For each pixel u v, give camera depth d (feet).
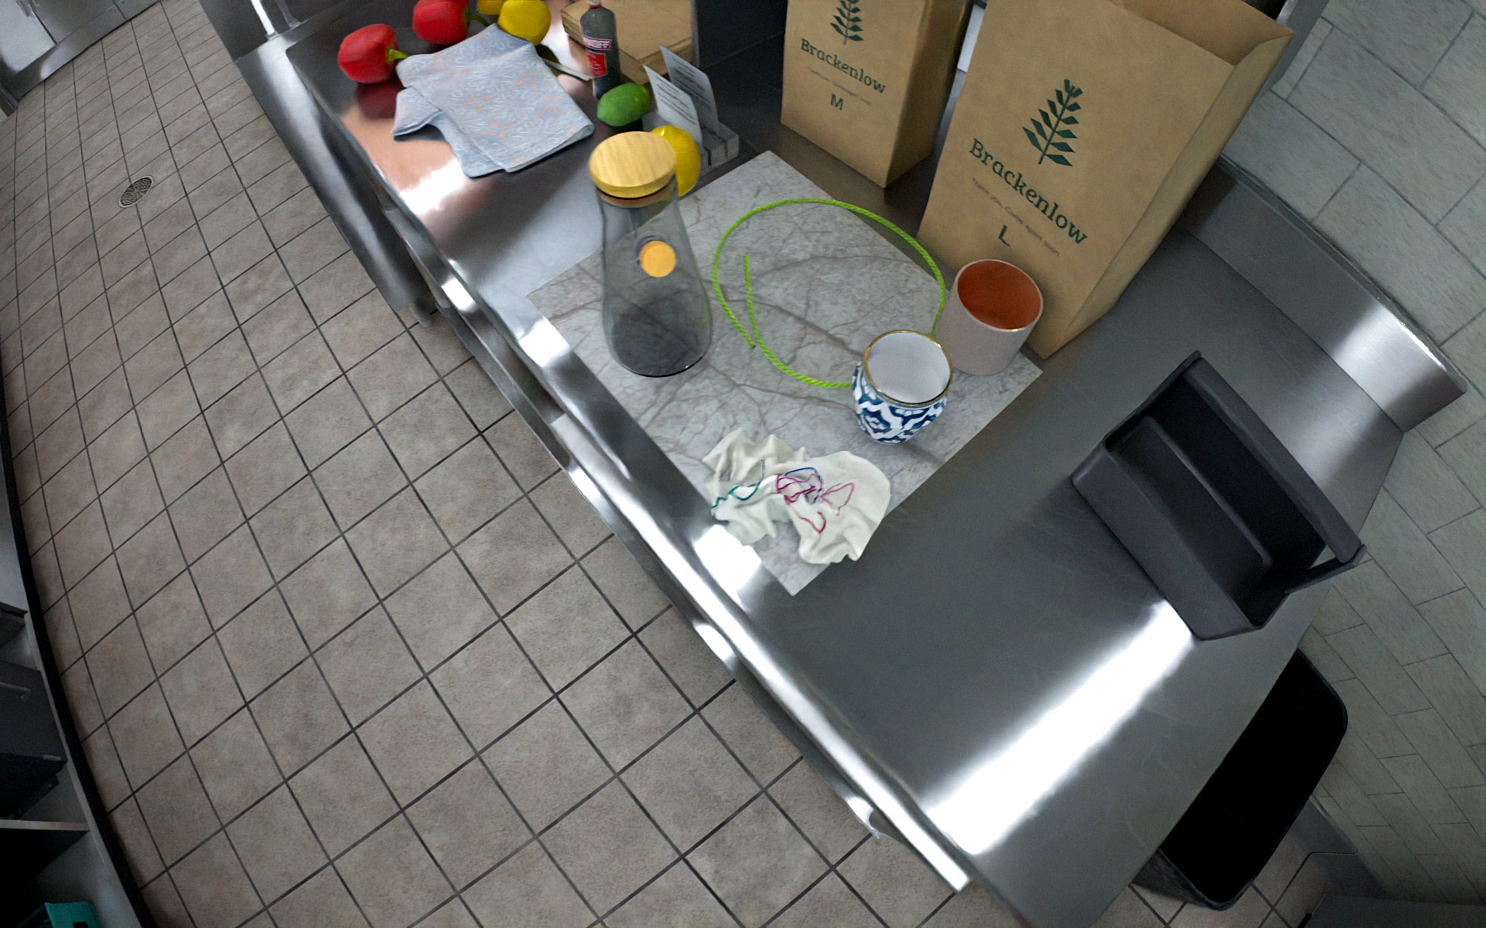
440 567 4.876
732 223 2.313
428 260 3.898
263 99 3.307
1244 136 1.986
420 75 2.752
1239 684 1.605
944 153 1.928
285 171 6.859
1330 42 1.524
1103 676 1.643
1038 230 1.785
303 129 3.626
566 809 4.153
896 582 1.775
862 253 2.247
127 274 6.338
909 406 1.688
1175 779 1.512
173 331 5.936
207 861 3.889
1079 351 2.075
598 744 4.338
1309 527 1.572
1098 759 1.552
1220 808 3.030
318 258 6.233
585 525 5.002
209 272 6.249
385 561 4.898
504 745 4.333
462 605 4.753
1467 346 1.634
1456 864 2.488
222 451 5.329
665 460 1.940
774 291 2.183
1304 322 2.085
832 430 1.966
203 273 6.249
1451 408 1.790
